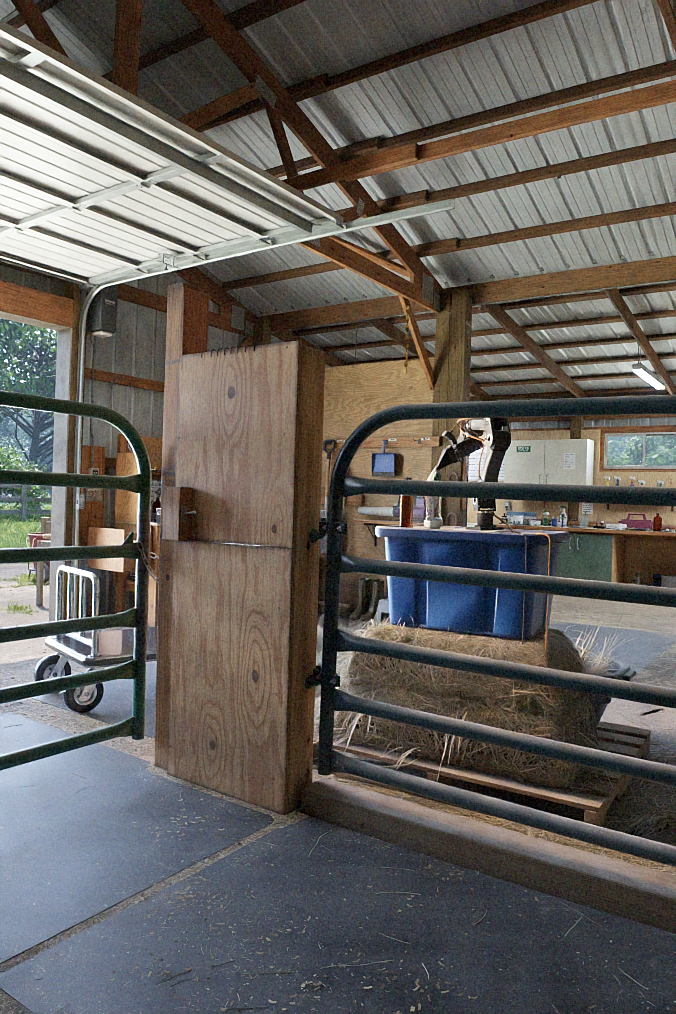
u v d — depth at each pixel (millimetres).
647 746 3155
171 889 1993
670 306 6683
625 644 5870
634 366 7145
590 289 6035
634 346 7784
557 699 2514
